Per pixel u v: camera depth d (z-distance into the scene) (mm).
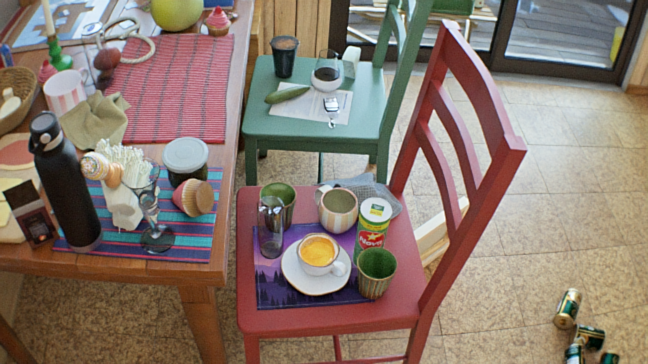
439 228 1681
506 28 2485
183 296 980
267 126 1560
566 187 2101
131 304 1601
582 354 1449
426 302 1106
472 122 2367
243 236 1268
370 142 1559
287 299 1149
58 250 839
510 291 1721
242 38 1353
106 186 830
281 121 1579
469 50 1003
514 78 2663
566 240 1892
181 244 875
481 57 2658
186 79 1209
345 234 1289
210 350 1154
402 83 1410
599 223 1960
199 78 1213
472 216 922
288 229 1290
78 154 1015
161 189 960
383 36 1725
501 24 2482
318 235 1191
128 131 1068
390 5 1633
